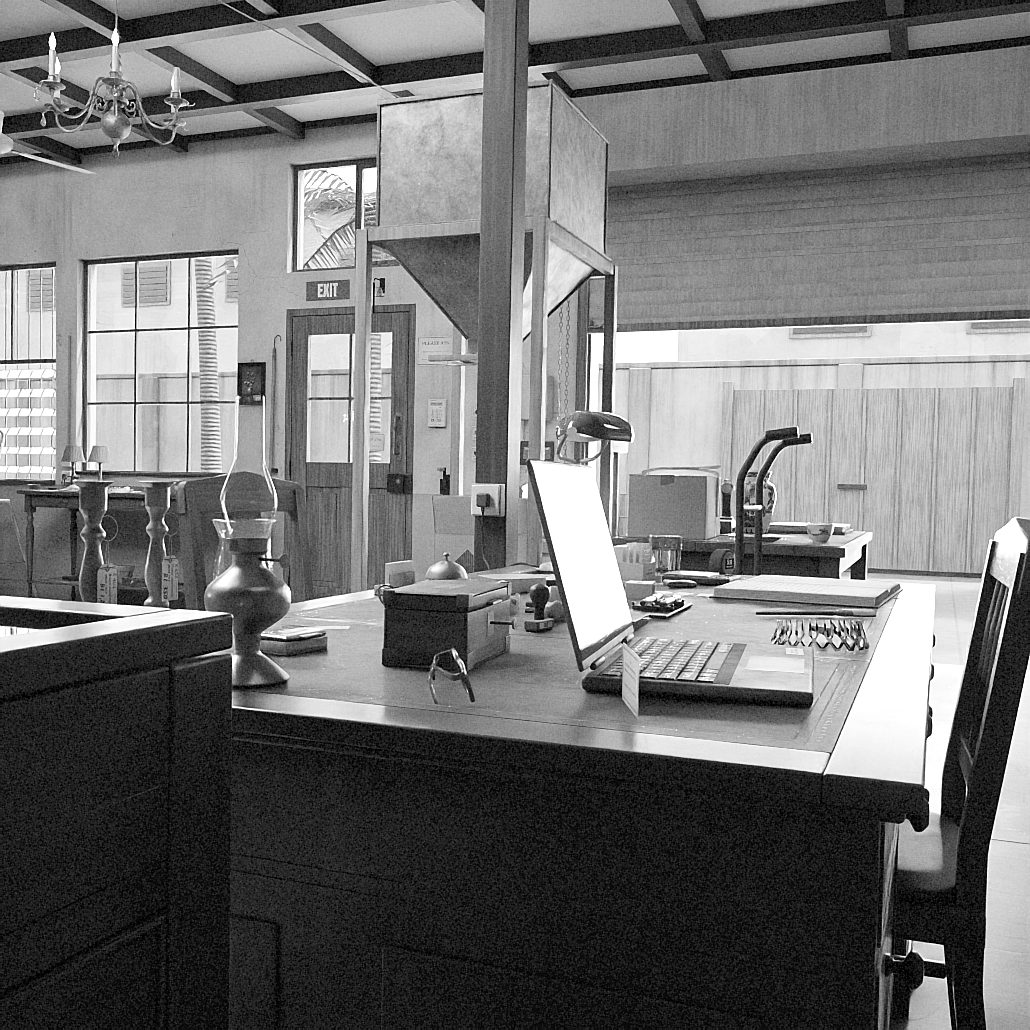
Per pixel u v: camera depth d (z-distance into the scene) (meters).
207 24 5.557
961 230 5.834
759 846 0.840
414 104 3.558
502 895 0.920
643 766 0.841
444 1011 0.938
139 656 0.574
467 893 0.934
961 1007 1.431
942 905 1.429
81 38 5.856
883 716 0.998
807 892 0.828
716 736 0.904
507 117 3.051
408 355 7.143
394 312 7.187
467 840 0.931
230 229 7.615
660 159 6.081
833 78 5.731
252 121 7.349
